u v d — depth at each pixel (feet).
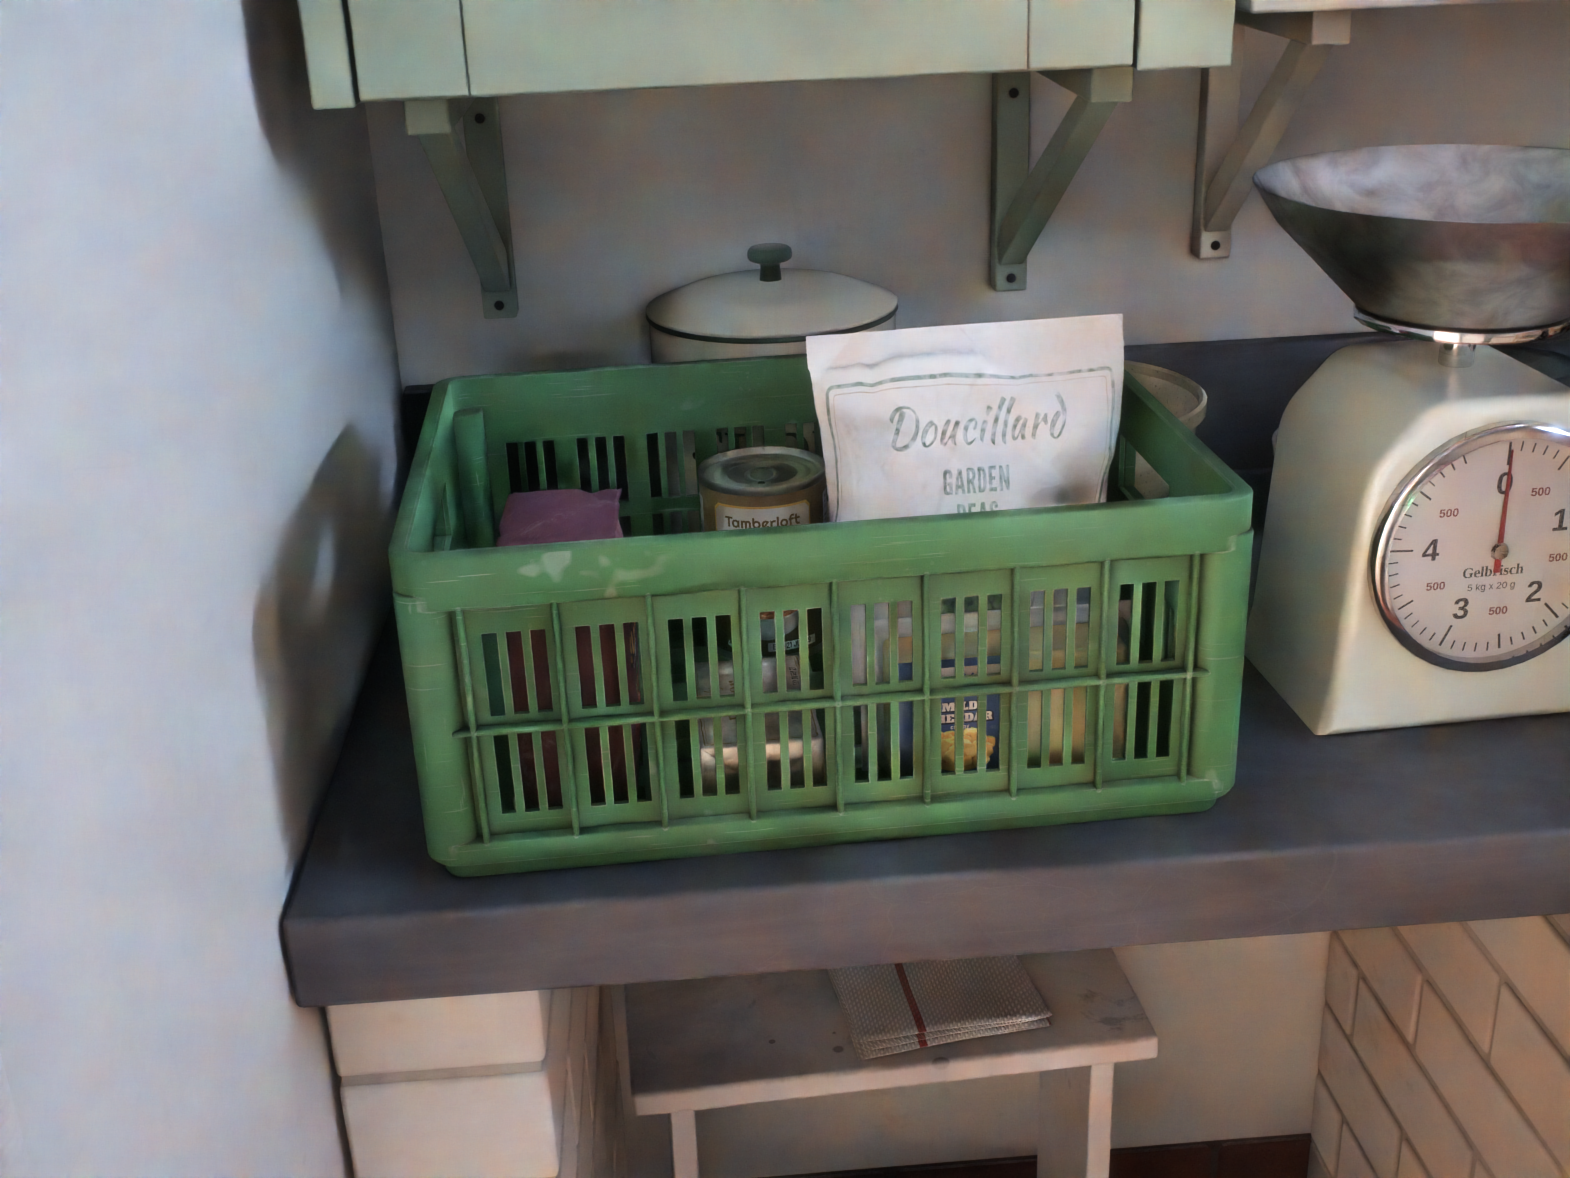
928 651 2.672
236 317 2.681
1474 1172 4.189
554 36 2.853
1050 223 4.193
